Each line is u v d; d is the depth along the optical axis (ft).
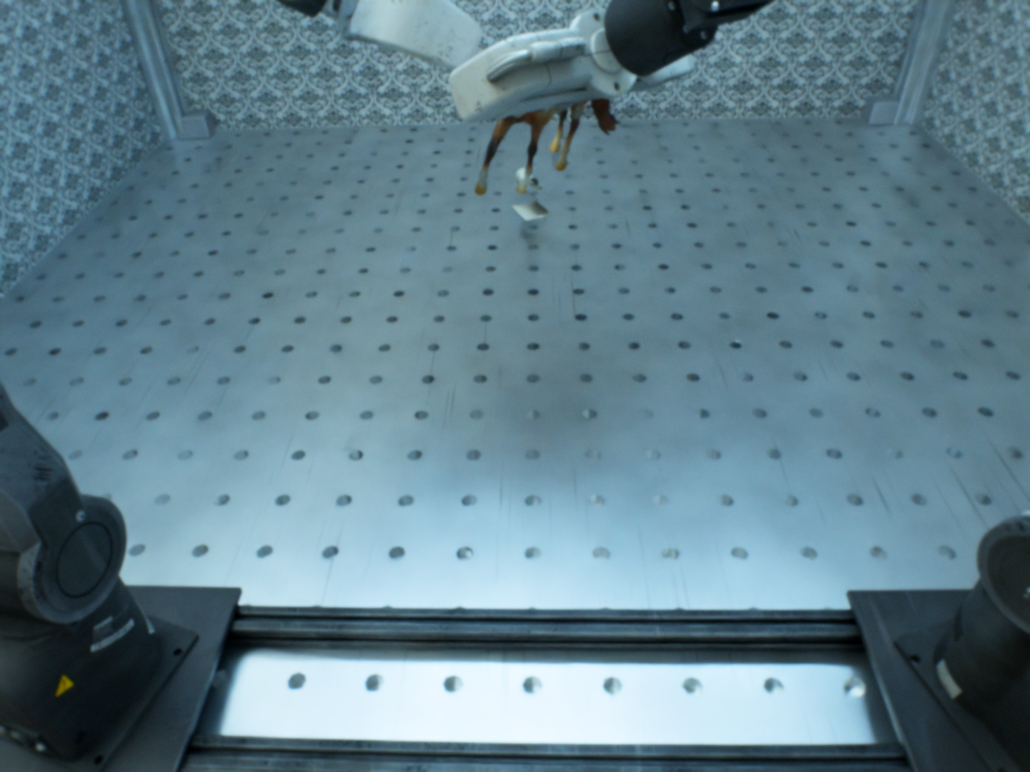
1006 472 1.886
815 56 3.718
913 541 1.727
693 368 2.268
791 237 2.893
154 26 3.622
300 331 2.498
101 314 2.629
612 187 3.303
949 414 2.066
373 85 3.888
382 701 1.468
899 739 1.299
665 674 1.493
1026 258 2.718
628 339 2.397
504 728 1.418
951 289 2.568
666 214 3.080
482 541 1.776
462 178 3.443
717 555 1.719
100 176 3.391
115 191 3.477
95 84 3.343
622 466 1.954
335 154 3.724
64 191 3.125
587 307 2.551
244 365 2.359
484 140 3.799
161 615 1.540
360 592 1.673
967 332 2.367
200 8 3.660
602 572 1.694
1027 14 2.904
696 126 3.860
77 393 2.277
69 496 1.109
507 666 1.519
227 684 1.506
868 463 1.930
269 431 2.109
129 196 3.424
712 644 1.512
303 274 2.795
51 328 2.570
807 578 1.659
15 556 1.075
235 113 4.005
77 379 2.340
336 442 2.064
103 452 2.063
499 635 1.507
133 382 2.310
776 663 1.501
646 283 2.661
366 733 1.418
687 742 1.383
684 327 2.439
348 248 2.943
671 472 1.931
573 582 1.675
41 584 1.078
